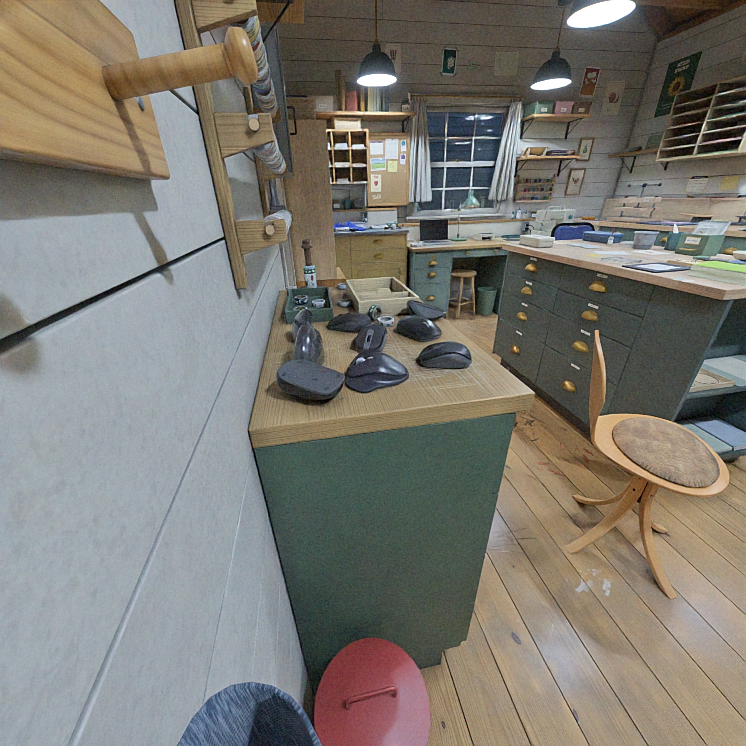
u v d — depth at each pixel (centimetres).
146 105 21.2
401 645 83.9
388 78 264.5
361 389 54.8
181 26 35.8
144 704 17.3
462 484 60.2
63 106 13.4
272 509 54.6
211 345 35.0
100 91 16.2
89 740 13.5
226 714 11.4
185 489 25.0
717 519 131.3
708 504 137.7
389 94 307.1
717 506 136.7
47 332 13.7
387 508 59.5
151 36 28.0
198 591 25.3
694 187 308.6
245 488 42.6
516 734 80.6
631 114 352.3
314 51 284.3
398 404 51.4
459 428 53.9
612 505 138.6
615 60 327.3
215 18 36.5
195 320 31.1
